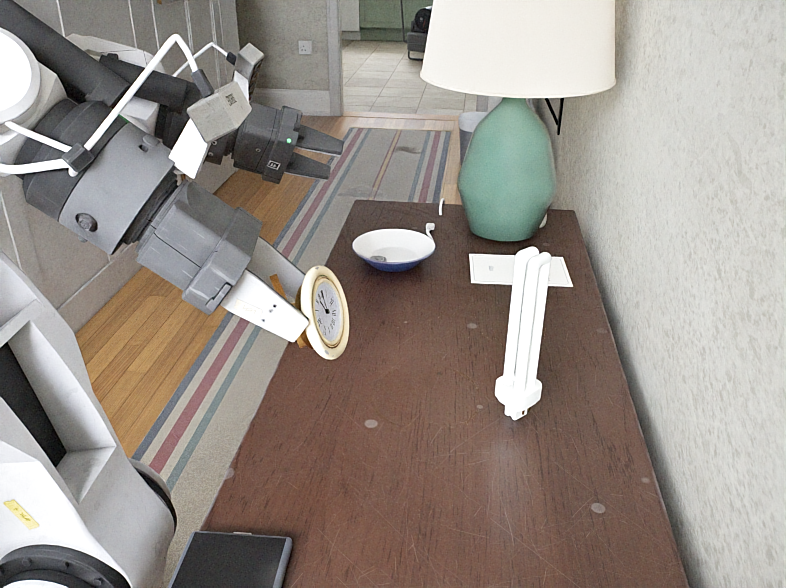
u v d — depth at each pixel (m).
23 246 1.994
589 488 0.559
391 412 0.643
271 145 0.860
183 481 1.686
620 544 0.509
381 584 0.476
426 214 1.078
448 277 0.888
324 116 4.856
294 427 0.622
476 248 0.967
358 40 7.946
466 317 0.798
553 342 0.753
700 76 0.588
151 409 1.940
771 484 0.411
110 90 0.498
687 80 0.624
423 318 0.795
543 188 0.939
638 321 0.743
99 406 0.702
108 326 2.332
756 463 0.433
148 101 0.819
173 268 0.492
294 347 0.739
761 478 0.424
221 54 3.442
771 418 0.416
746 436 0.450
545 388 0.678
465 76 0.831
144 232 0.500
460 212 1.086
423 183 3.621
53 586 0.636
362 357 0.723
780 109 0.430
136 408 1.944
